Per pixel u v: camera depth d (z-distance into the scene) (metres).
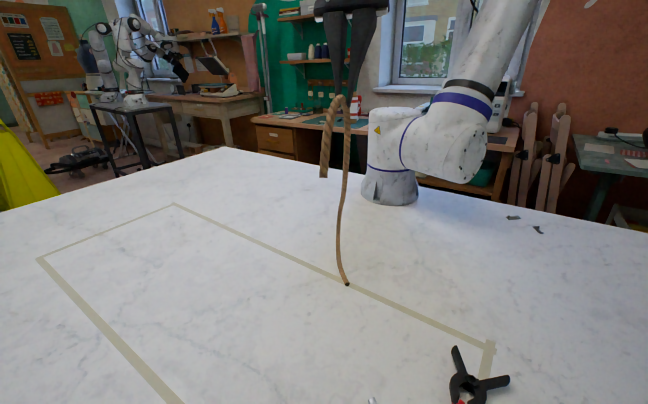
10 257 0.747
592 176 1.706
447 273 0.636
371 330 0.510
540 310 0.537
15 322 0.554
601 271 0.625
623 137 1.436
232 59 2.966
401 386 0.422
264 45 2.418
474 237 0.757
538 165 1.462
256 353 0.478
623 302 0.547
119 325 0.539
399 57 2.302
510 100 1.790
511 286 0.594
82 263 0.714
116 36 2.353
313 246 0.745
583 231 0.764
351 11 0.416
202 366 0.461
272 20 2.527
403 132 0.817
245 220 0.879
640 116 1.506
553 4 1.529
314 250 0.729
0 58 4.429
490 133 1.594
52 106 4.608
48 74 4.490
